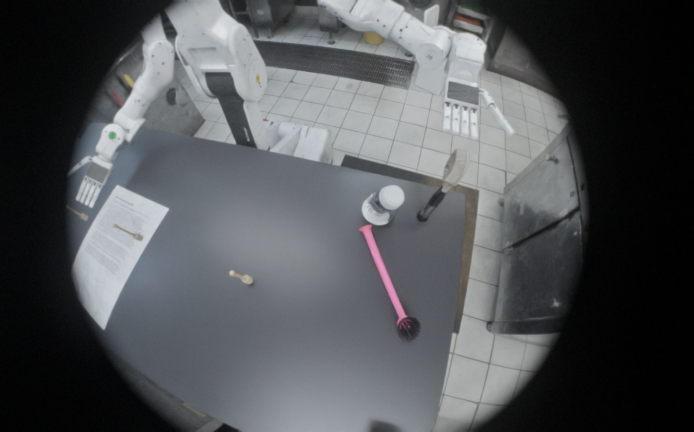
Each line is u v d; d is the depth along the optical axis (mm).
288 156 748
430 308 533
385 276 553
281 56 2325
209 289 585
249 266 604
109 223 690
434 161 1645
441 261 578
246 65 665
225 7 2200
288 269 595
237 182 718
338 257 599
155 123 1528
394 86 2009
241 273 598
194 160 770
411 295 549
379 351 503
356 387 475
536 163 1095
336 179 699
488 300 1234
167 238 653
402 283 562
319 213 655
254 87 739
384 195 514
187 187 724
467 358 1120
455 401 1037
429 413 439
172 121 1662
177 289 588
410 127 1792
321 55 2282
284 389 481
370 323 530
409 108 1881
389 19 516
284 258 607
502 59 1866
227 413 461
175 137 827
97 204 728
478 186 1539
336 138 1789
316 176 708
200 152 783
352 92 2002
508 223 1241
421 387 464
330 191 683
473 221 1435
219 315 556
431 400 451
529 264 958
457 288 547
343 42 2370
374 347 507
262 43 2490
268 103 2012
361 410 454
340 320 537
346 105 1936
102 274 616
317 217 651
